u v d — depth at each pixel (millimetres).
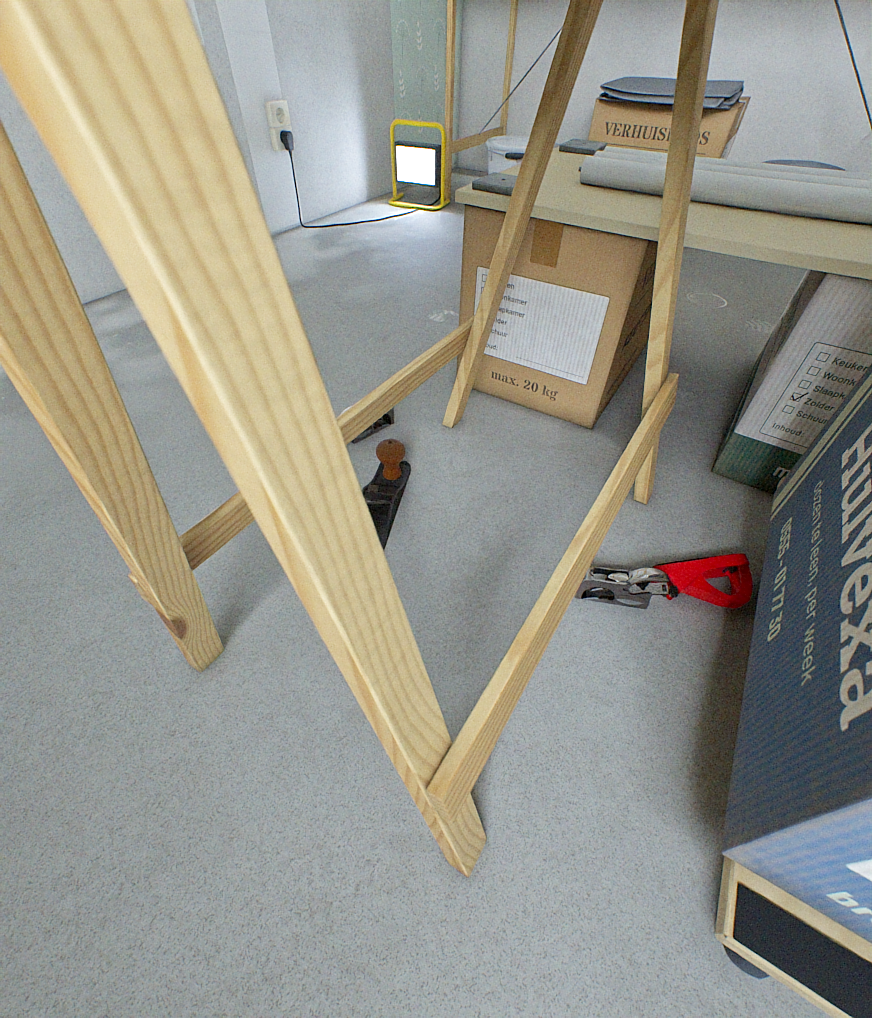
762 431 808
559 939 450
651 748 566
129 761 547
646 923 460
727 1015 422
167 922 455
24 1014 417
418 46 1993
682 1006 424
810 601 417
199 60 122
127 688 604
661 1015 420
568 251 794
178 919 456
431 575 732
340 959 439
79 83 104
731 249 670
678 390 1095
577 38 519
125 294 1395
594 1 505
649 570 656
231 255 139
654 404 660
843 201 701
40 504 818
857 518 400
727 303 1422
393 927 454
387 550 763
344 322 1296
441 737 343
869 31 1618
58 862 485
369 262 1596
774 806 336
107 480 319
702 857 495
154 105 116
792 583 472
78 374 262
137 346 1191
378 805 521
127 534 364
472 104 2326
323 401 180
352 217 1923
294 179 1704
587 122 2133
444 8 2033
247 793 527
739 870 378
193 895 468
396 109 2024
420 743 317
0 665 623
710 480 889
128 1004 420
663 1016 420
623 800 529
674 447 953
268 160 1636
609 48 1956
